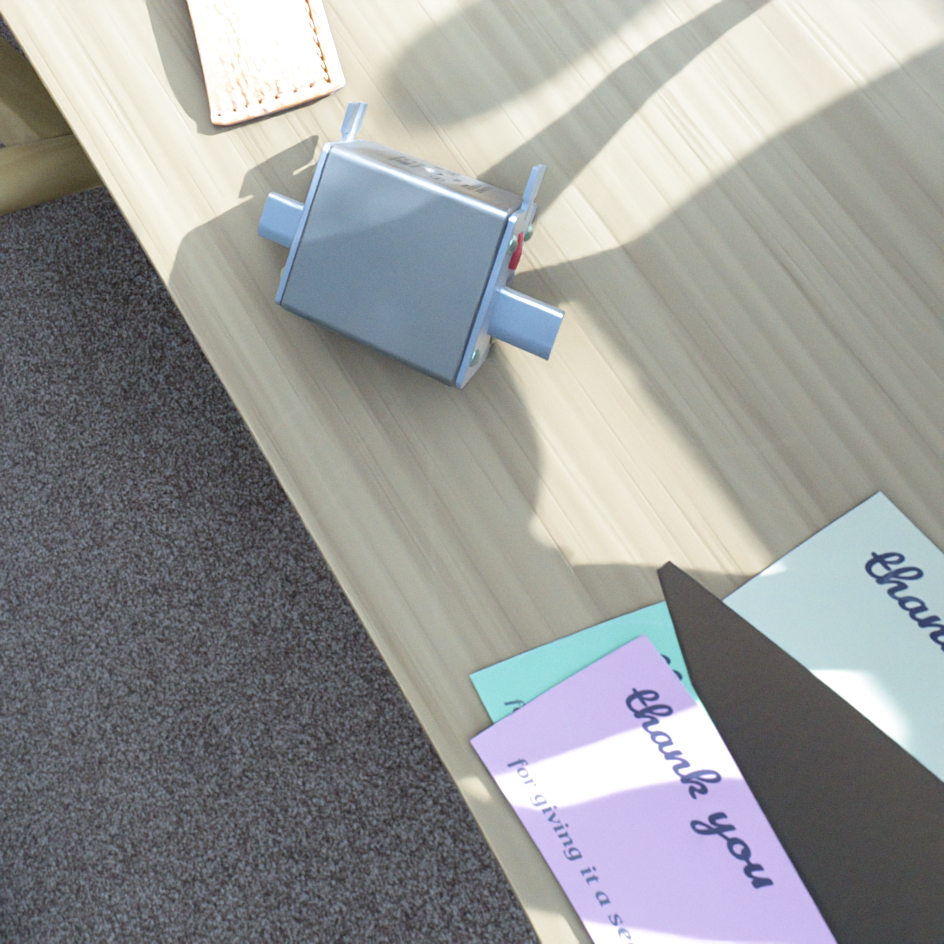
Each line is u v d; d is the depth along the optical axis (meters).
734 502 0.222
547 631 0.238
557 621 0.237
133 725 1.136
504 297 0.226
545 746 0.236
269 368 0.267
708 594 0.075
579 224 0.236
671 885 0.226
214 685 1.097
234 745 1.086
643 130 0.231
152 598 1.130
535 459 0.239
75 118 0.294
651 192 0.230
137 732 1.134
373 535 0.255
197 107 0.278
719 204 0.224
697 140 0.226
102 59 0.291
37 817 1.182
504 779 0.239
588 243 0.235
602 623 0.233
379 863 1.021
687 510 0.226
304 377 0.263
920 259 0.209
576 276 0.236
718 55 0.225
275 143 0.268
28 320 1.206
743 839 0.220
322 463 0.261
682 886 0.225
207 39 0.267
